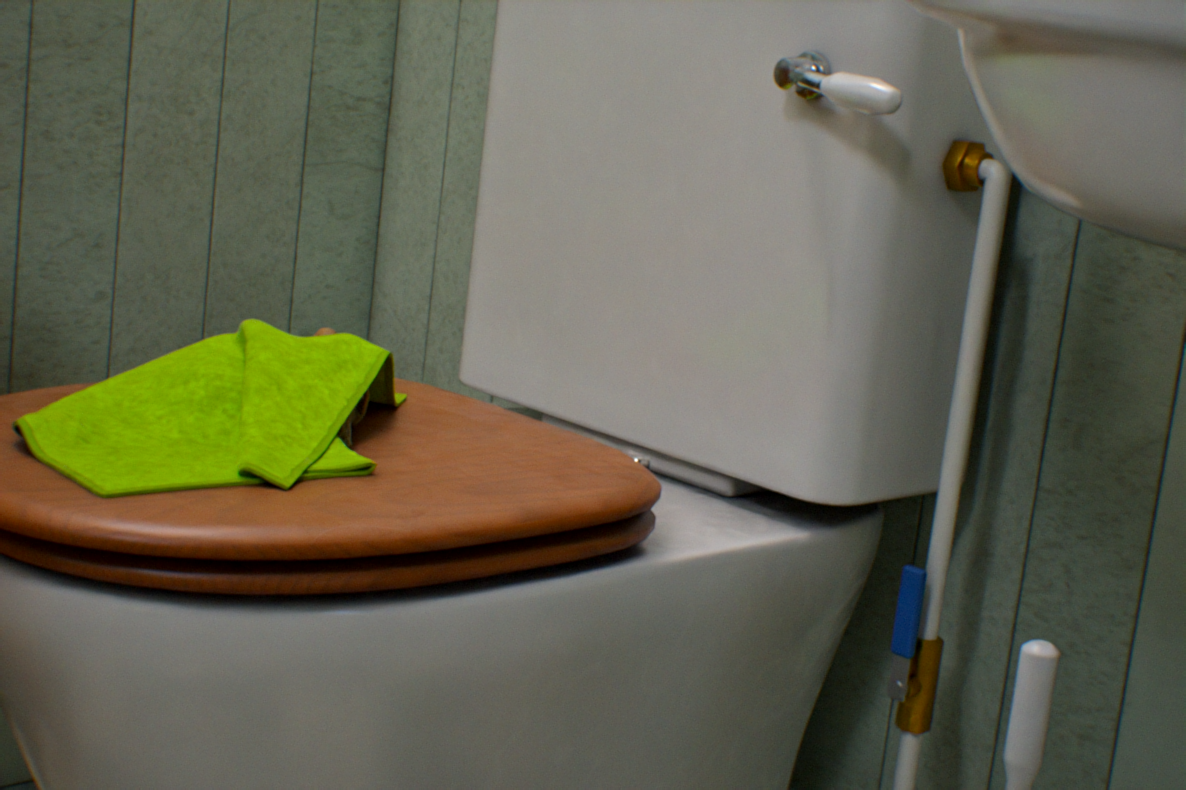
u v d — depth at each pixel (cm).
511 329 167.1
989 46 109.1
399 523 122.2
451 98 198.5
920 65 141.9
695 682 146.3
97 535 115.8
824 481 147.0
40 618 121.1
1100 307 151.8
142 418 134.0
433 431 143.2
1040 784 158.0
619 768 145.6
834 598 154.0
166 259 190.4
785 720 159.0
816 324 145.9
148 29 183.8
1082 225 152.4
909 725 152.2
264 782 125.9
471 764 133.8
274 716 123.1
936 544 149.9
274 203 197.2
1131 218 105.4
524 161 164.9
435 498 127.3
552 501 130.3
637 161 156.5
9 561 122.3
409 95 202.3
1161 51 99.3
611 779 145.6
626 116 157.0
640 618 137.5
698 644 143.8
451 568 124.2
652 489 138.0
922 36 141.5
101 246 185.5
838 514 153.8
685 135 153.1
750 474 150.9
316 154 199.4
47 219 181.2
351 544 119.4
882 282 144.5
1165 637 149.9
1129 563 151.6
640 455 149.1
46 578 120.4
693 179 152.8
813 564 149.3
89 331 186.5
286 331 201.5
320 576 119.5
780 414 148.6
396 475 131.0
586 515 131.0
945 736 163.7
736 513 150.8
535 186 164.2
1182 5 96.9
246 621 119.7
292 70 195.3
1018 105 108.2
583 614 133.3
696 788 153.8
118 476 122.8
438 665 126.6
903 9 140.5
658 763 148.7
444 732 130.3
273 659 120.9
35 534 116.6
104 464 124.9
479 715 131.5
